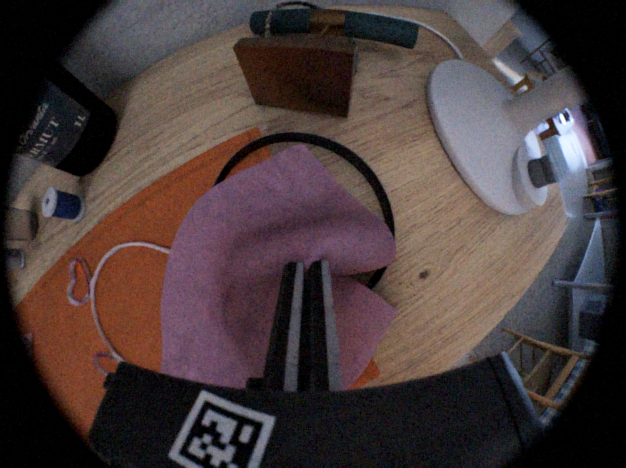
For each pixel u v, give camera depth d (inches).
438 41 7.75
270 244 4.14
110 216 5.71
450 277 6.66
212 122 6.32
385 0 7.49
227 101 6.42
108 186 5.79
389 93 7.00
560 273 47.49
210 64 6.48
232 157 5.68
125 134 5.97
